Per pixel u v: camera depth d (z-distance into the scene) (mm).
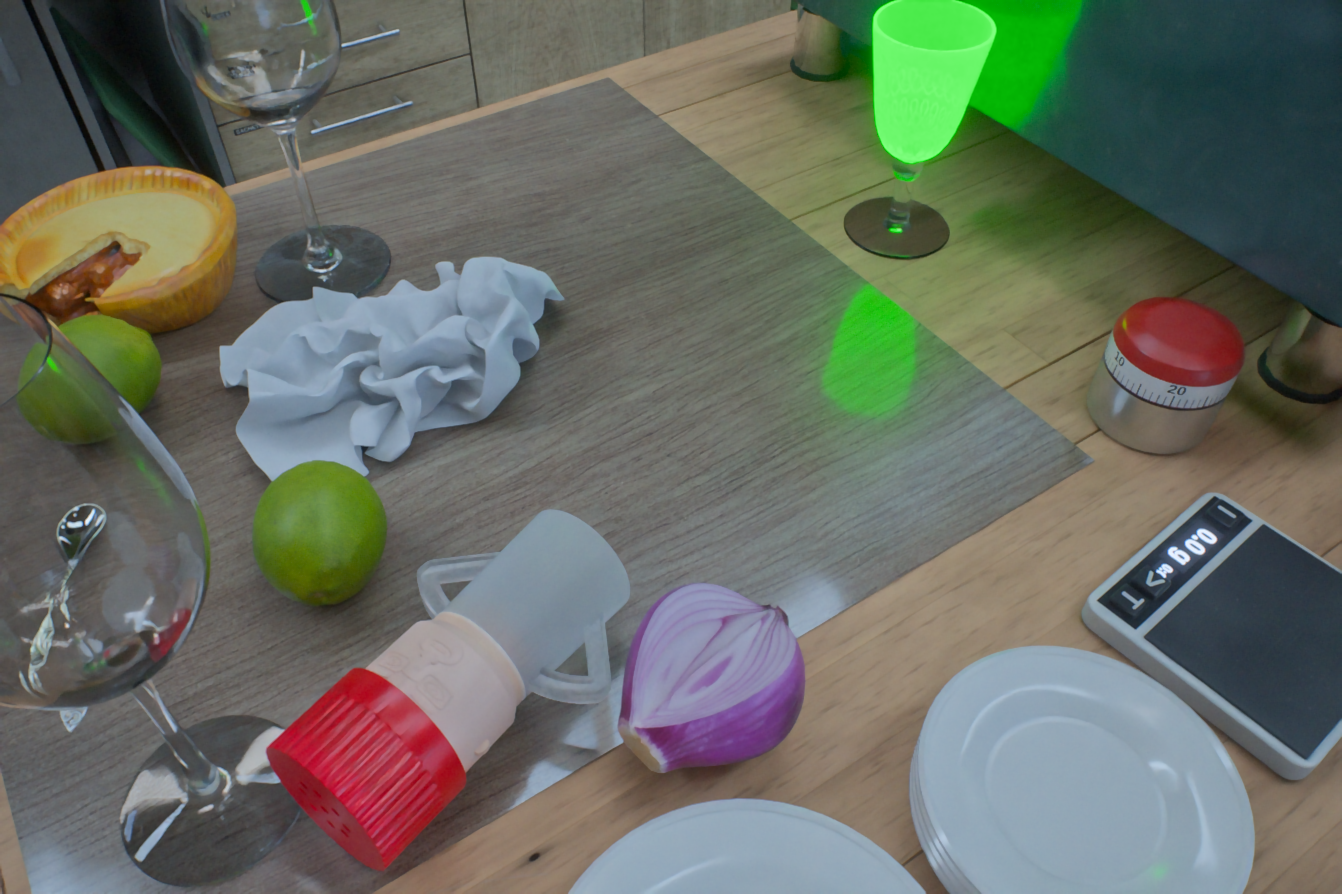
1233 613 460
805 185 716
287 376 558
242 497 523
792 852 377
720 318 618
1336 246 481
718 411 566
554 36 2162
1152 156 542
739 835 381
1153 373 513
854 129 765
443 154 738
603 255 659
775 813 385
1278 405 573
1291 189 488
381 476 533
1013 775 400
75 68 1854
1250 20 472
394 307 573
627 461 541
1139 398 527
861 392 576
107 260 605
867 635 472
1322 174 473
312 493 450
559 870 400
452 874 399
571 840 408
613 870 371
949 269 653
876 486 530
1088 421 564
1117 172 564
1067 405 572
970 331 613
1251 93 486
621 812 416
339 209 692
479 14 2040
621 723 398
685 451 546
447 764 381
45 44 1792
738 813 385
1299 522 517
